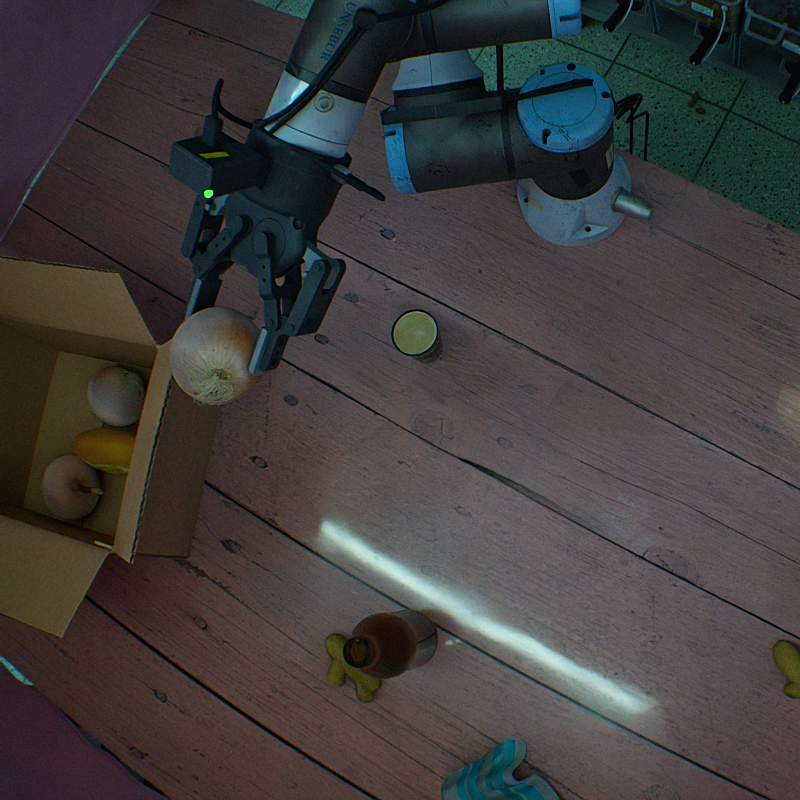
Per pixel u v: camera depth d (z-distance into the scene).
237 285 0.952
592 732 0.851
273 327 0.571
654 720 0.852
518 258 0.948
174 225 0.971
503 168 0.791
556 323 0.932
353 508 0.900
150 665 0.872
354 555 0.891
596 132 0.757
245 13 1.029
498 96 0.751
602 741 0.849
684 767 0.841
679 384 0.916
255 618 0.880
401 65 0.761
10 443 0.865
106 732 0.857
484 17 0.575
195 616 0.882
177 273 0.958
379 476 0.906
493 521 0.894
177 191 0.979
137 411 0.886
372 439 0.914
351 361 0.931
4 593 0.677
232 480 0.909
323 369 0.930
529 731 0.852
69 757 0.783
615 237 0.949
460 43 0.593
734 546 0.883
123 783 0.816
